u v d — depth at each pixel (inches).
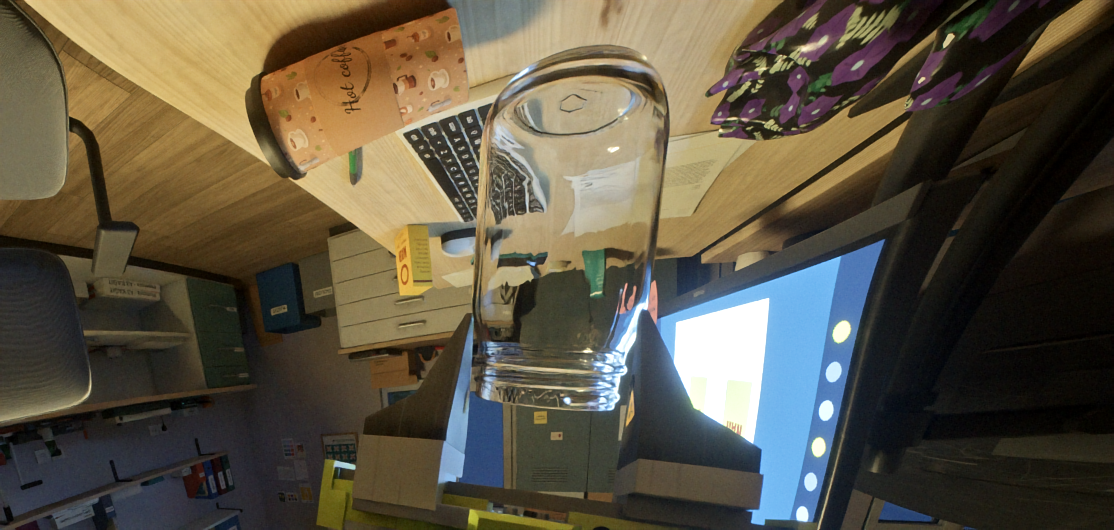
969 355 15.22
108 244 21.89
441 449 5.41
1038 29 7.31
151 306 95.75
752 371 11.09
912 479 17.39
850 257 6.65
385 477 5.82
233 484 127.34
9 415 28.35
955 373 15.64
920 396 12.69
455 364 5.71
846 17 6.72
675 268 64.51
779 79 8.19
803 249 7.88
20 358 27.49
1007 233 10.74
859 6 6.62
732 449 3.82
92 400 88.63
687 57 8.79
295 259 99.24
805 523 3.60
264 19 7.16
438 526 5.85
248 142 12.22
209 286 95.15
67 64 27.16
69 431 74.97
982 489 14.73
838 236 6.85
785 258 8.60
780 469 9.75
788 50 7.29
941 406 16.12
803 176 15.14
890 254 5.94
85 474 89.22
